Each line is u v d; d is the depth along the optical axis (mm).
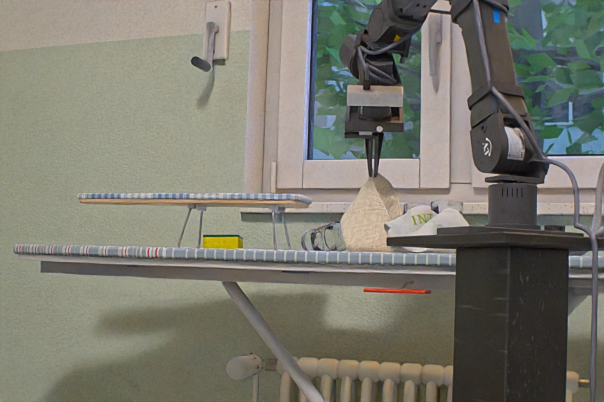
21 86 2205
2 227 2178
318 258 1290
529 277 950
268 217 1930
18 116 2198
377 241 1391
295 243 1902
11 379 2122
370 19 1364
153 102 2062
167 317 1989
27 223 2152
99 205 2084
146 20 2095
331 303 1860
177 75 2048
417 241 992
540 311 955
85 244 2086
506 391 924
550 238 885
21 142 2185
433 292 1788
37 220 2142
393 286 1417
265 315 1908
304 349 1869
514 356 932
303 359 1788
